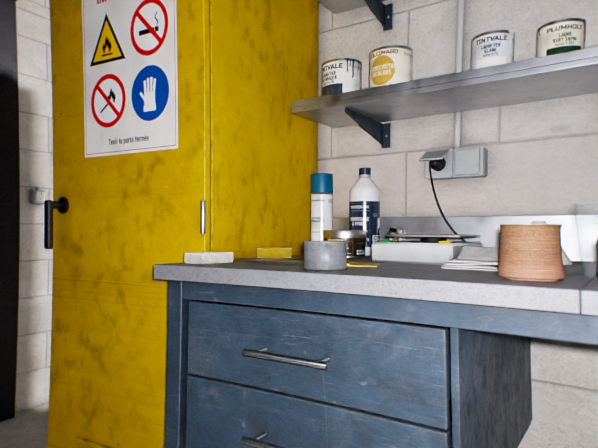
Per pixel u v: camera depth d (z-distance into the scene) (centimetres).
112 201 139.7
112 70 139.5
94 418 142.6
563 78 110.3
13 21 276.9
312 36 162.4
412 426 78.9
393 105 130.7
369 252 143.4
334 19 162.9
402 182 150.2
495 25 137.2
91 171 144.5
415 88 120.1
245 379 96.4
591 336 66.2
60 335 151.3
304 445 89.3
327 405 87.0
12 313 275.2
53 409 152.4
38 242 291.8
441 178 140.0
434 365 77.0
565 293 64.9
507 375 104.3
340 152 161.4
